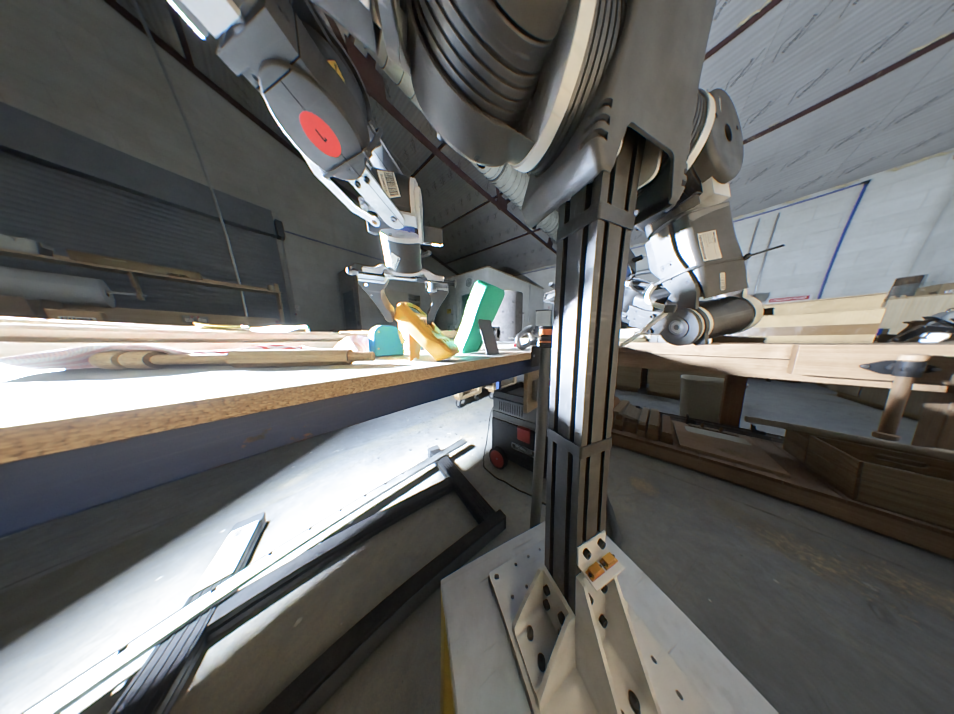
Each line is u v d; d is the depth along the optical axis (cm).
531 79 16.8
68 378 27.5
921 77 295.4
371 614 64.9
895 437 95.3
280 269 467.2
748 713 29.5
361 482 125.4
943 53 283.5
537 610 33.4
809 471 130.1
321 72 18.2
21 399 20.0
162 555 95.3
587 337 23.6
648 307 34.7
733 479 130.2
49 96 344.4
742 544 95.9
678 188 22.9
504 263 731.9
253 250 443.9
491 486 121.6
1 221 325.6
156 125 383.8
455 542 83.3
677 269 29.3
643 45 17.8
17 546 109.9
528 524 98.2
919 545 106.1
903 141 341.2
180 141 395.3
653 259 32.9
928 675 72.1
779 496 121.9
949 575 98.4
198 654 67.1
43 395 20.9
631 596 37.3
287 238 478.3
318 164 21.8
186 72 403.5
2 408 18.0
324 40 19.9
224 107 424.7
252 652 66.6
